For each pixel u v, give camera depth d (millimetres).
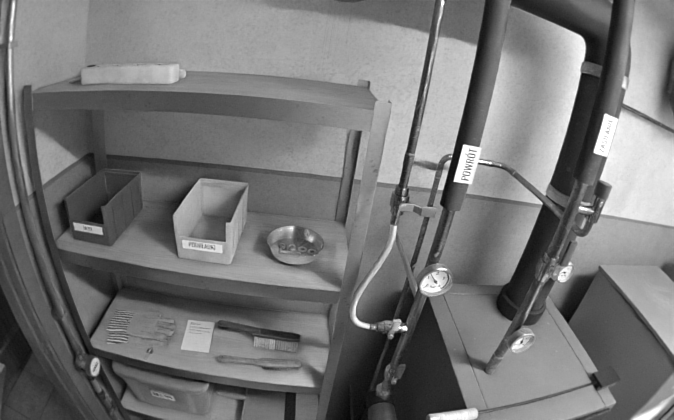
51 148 772
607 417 897
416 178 1107
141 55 874
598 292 1144
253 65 924
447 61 946
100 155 994
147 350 998
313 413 1330
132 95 605
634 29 873
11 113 524
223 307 1269
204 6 833
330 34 900
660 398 751
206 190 1013
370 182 720
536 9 628
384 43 918
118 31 829
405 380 1153
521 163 1102
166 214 1021
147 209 1026
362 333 1402
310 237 1000
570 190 819
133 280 1233
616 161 1115
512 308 996
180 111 631
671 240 1345
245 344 1131
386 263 1247
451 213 711
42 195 678
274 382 1013
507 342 715
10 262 616
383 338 1424
